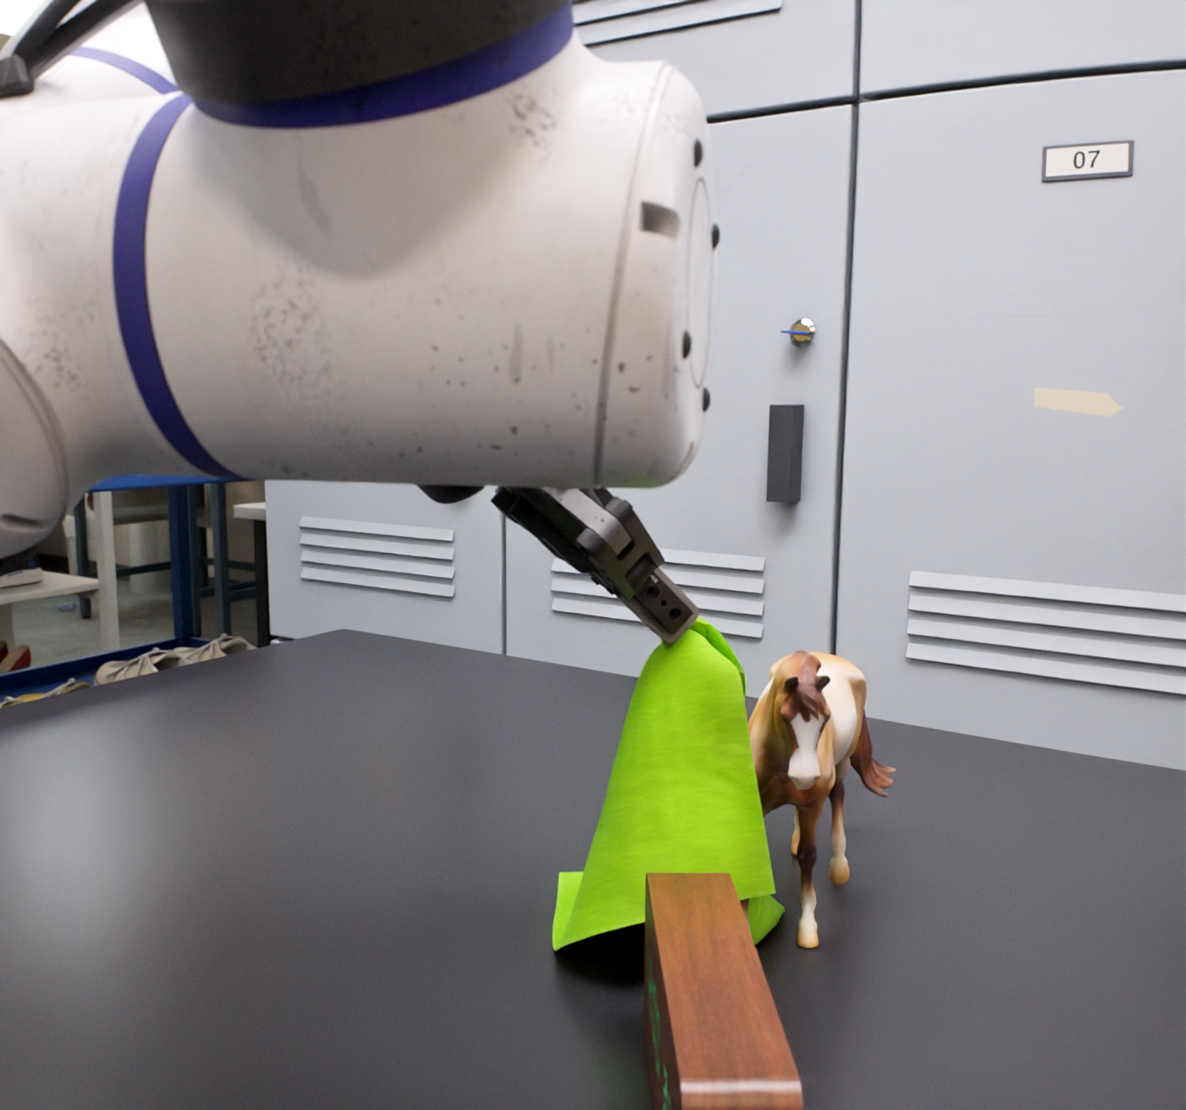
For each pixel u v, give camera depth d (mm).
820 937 545
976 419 948
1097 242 881
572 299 228
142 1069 431
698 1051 328
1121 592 901
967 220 933
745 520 1074
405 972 510
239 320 245
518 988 496
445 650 1146
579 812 703
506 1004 483
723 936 397
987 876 616
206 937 541
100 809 706
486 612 1264
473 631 1278
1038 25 883
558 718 906
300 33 201
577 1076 433
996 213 920
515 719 902
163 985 496
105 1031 457
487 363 237
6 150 263
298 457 271
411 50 205
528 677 1037
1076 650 923
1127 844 659
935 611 981
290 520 1420
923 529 983
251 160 226
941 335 955
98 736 857
